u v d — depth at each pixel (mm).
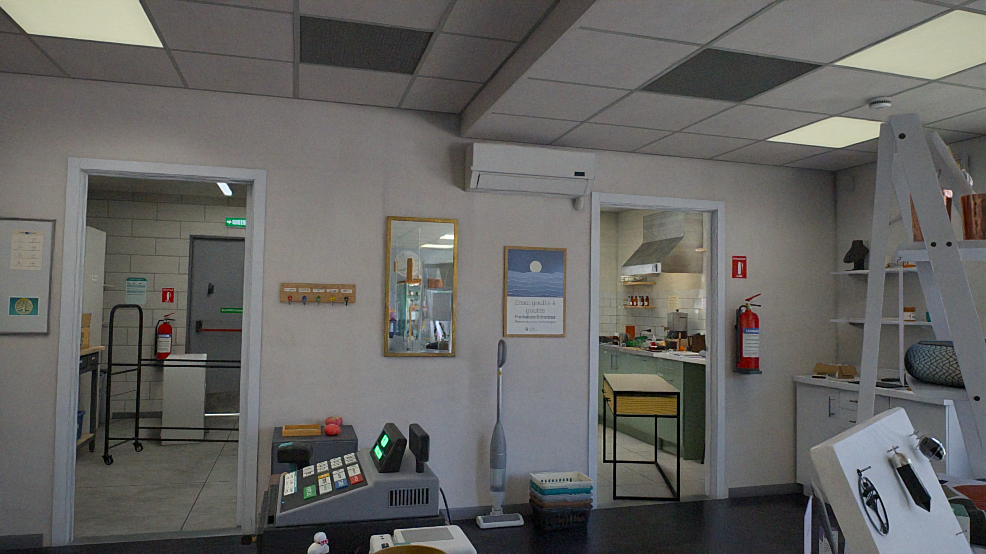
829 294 4975
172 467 5218
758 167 4844
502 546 3663
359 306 4004
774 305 4832
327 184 3981
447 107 4086
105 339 7266
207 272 7655
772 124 3791
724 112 3578
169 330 7316
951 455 3653
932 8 2280
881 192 1480
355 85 3695
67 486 3530
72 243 3576
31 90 3560
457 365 4156
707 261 4808
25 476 3476
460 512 4112
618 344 7383
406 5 2683
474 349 4191
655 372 6277
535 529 3951
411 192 4121
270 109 3907
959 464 3667
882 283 1470
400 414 4045
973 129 3788
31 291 3513
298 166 3938
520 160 4117
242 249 7773
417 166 4138
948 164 1524
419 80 3595
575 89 3247
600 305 8280
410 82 3624
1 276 3476
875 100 3258
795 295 4888
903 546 482
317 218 3957
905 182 1805
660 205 4591
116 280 7321
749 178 4818
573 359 4375
